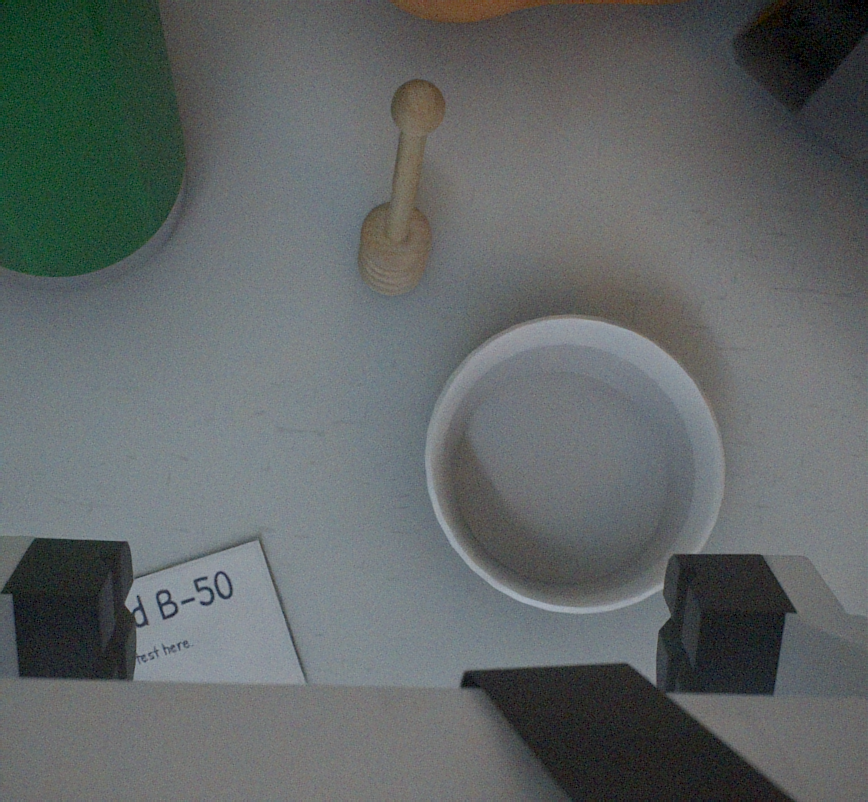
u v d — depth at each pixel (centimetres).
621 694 9.4
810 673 13.0
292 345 40.2
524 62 42.1
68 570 13.6
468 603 39.5
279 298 40.4
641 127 42.2
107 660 14.0
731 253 41.8
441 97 30.2
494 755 8.9
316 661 38.9
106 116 30.7
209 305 40.2
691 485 38.5
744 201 42.1
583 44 42.4
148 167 34.9
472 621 39.4
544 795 8.5
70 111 29.4
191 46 41.3
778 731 9.3
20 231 34.8
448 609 39.4
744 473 40.8
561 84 42.1
